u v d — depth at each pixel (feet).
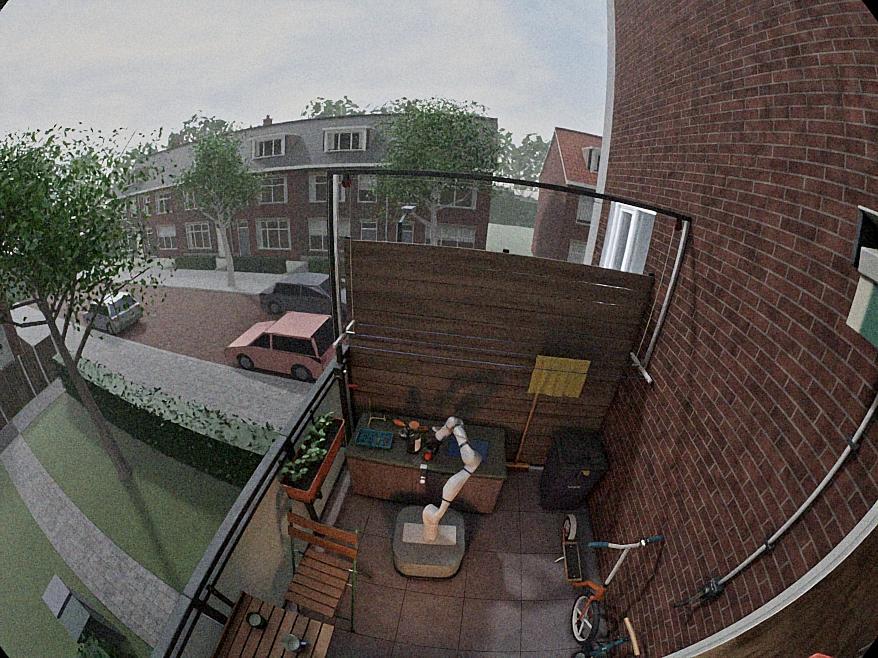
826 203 1.640
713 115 3.582
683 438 4.560
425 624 5.052
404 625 4.999
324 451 5.511
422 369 8.148
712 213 4.153
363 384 8.624
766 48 1.656
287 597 4.159
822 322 1.893
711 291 4.278
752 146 2.820
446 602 5.563
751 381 3.133
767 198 2.745
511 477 8.973
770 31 1.367
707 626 2.143
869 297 0.932
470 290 7.067
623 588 4.760
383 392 8.652
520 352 7.581
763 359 2.940
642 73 5.798
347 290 7.445
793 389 2.295
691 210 4.800
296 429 5.570
